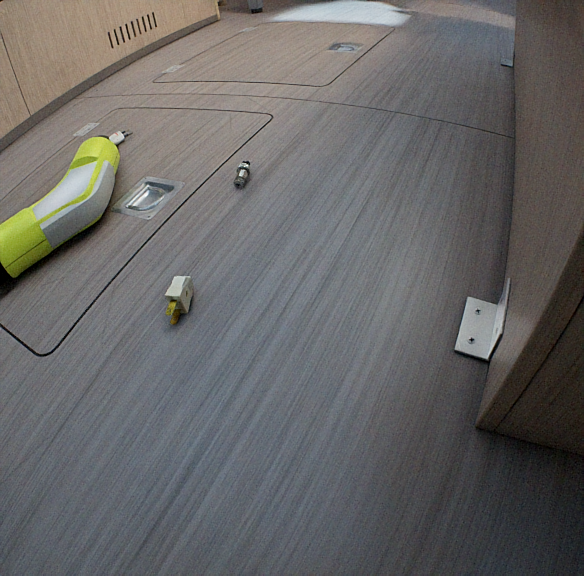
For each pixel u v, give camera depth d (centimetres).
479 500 23.5
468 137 54.1
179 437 29.3
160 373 33.4
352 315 35.5
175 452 28.5
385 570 21.3
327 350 33.4
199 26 123.2
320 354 33.2
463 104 62.0
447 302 35.2
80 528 24.1
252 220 45.4
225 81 78.1
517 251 30.9
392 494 24.9
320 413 29.7
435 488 24.7
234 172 52.6
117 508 25.4
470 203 44.0
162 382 32.8
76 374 33.9
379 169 49.8
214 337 35.4
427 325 33.9
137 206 50.8
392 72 73.6
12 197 59.0
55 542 23.1
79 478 27.0
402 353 32.4
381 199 45.7
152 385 32.6
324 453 27.6
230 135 60.1
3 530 23.2
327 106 63.8
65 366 34.6
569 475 23.0
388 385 30.6
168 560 22.7
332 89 68.9
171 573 22.1
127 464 27.9
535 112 32.0
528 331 19.1
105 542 23.5
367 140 55.0
